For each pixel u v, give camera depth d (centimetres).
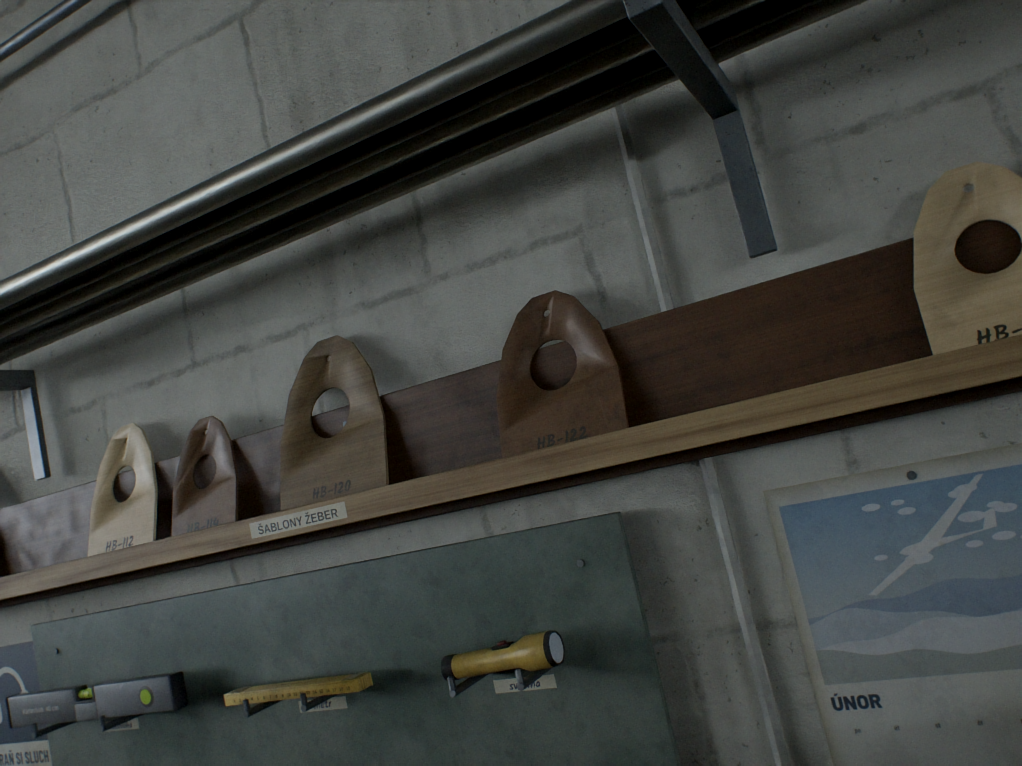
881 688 87.4
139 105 137.8
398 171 96.4
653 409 94.5
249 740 122.0
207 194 91.5
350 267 118.5
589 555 98.5
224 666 124.3
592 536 98.4
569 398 96.6
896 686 86.8
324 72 120.7
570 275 103.4
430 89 78.8
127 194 139.0
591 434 94.1
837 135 89.7
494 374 103.6
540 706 101.3
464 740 106.0
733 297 90.6
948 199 81.6
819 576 90.2
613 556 97.2
